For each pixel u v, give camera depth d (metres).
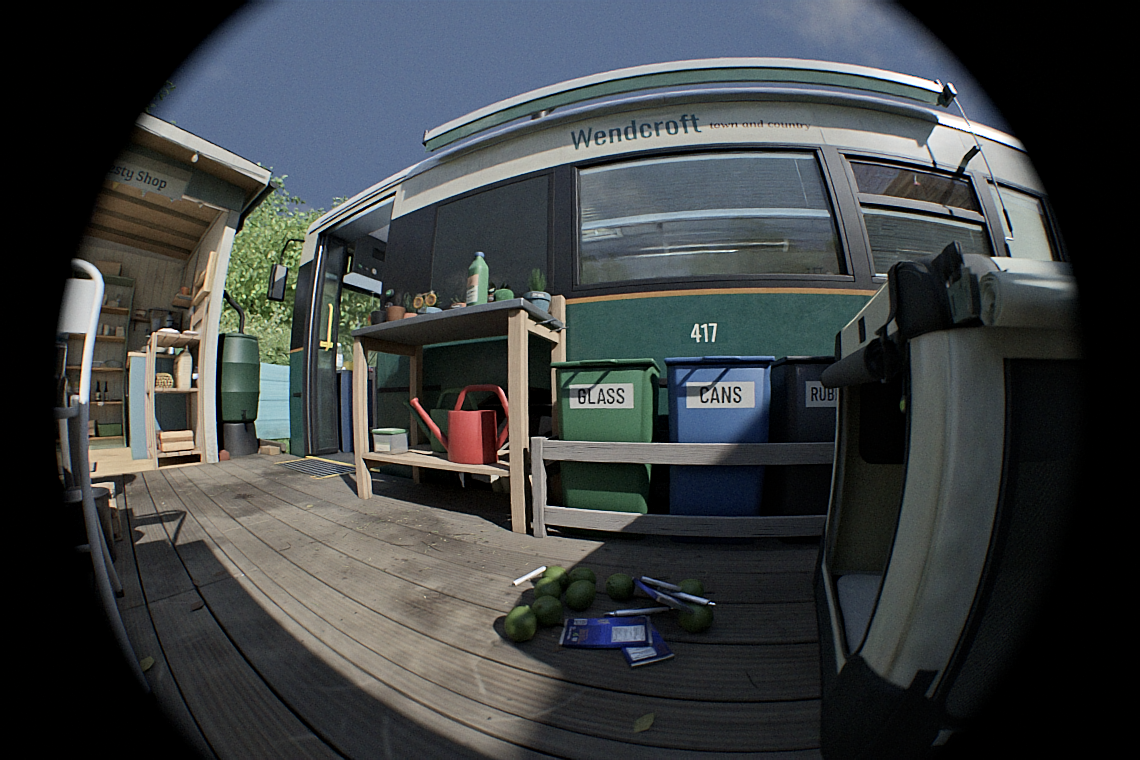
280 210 12.070
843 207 1.092
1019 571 0.110
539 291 1.392
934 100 0.715
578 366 1.042
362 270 2.641
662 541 0.993
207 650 0.287
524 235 1.593
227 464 1.698
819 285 1.160
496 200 1.650
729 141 1.249
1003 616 0.110
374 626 0.518
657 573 0.790
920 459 0.211
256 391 2.234
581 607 0.623
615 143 1.432
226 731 0.168
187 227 1.791
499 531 1.097
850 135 1.030
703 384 0.928
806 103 1.089
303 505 1.163
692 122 1.300
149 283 1.896
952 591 0.152
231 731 0.173
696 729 0.307
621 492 1.018
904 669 0.166
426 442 1.799
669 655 0.467
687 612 0.517
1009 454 0.133
